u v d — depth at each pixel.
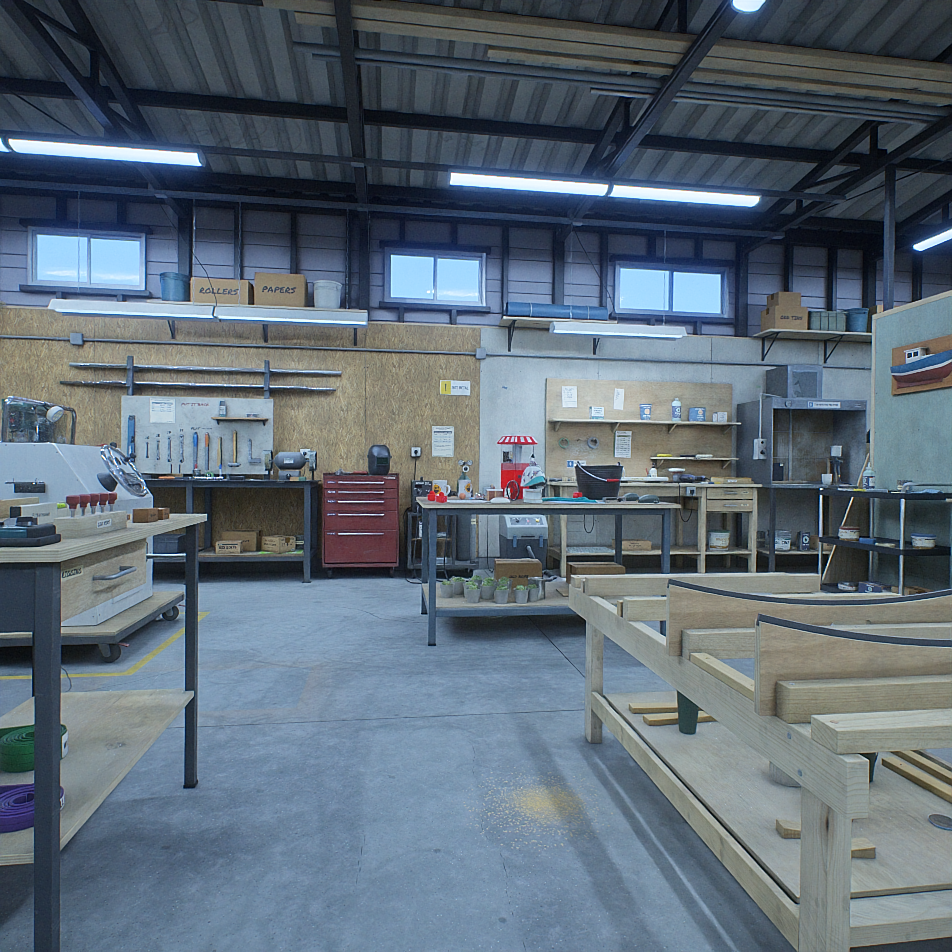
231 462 5.755
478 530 6.285
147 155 4.456
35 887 1.114
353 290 6.184
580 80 3.891
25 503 1.845
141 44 4.298
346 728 2.399
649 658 1.684
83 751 1.517
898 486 4.275
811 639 1.144
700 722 2.036
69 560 1.200
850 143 5.079
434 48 4.301
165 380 5.856
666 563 3.722
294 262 6.018
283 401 6.007
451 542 6.247
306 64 4.496
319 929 1.350
